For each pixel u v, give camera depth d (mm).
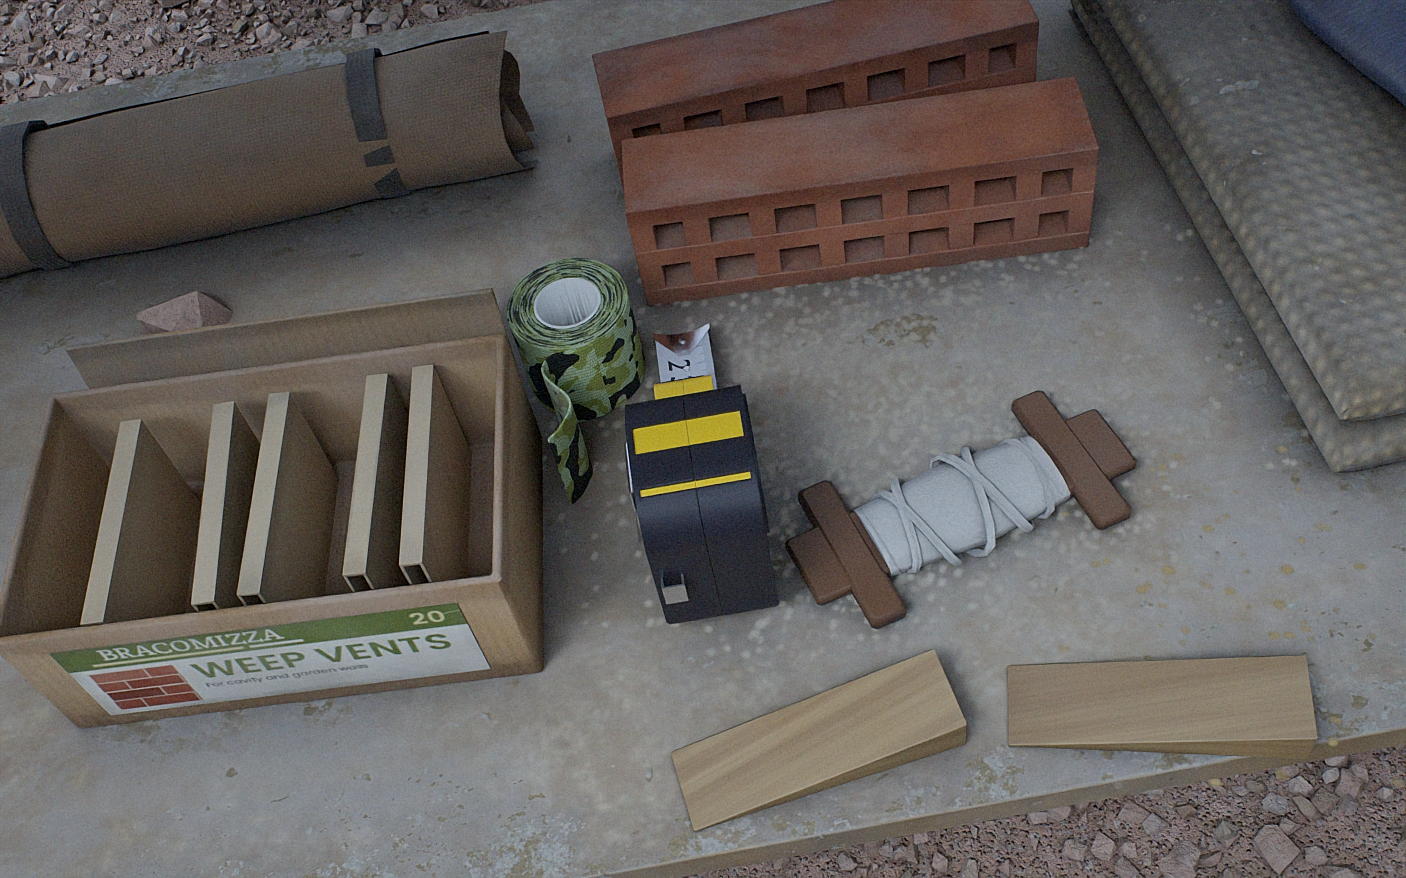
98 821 609
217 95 767
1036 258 727
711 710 606
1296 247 626
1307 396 633
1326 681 582
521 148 786
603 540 661
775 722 591
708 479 568
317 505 660
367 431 623
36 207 755
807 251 733
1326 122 663
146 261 800
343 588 657
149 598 627
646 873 576
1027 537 636
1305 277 618
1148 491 642
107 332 773
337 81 761
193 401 655
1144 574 619
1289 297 620
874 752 574
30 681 600
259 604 572
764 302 731
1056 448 646
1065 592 619
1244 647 595
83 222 759
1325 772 806
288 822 599
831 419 685
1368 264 616
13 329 782
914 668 588
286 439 631
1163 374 678
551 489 680
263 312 768
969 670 603
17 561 599
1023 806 576
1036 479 635
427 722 618
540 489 674
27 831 610
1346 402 589
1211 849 793
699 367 698
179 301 758
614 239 769
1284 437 650
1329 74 681
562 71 852
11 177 752
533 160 811
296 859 589
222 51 1302
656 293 731
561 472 654
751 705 605
